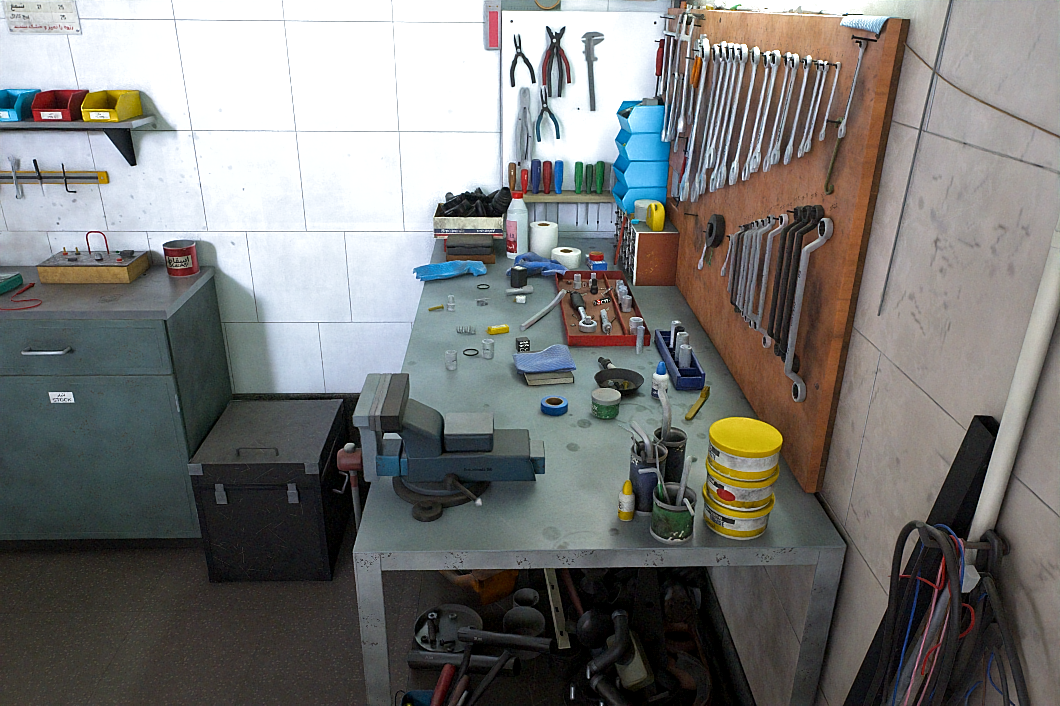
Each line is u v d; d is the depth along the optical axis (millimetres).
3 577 2609
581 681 1758
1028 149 801
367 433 1275
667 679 1769
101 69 2487
